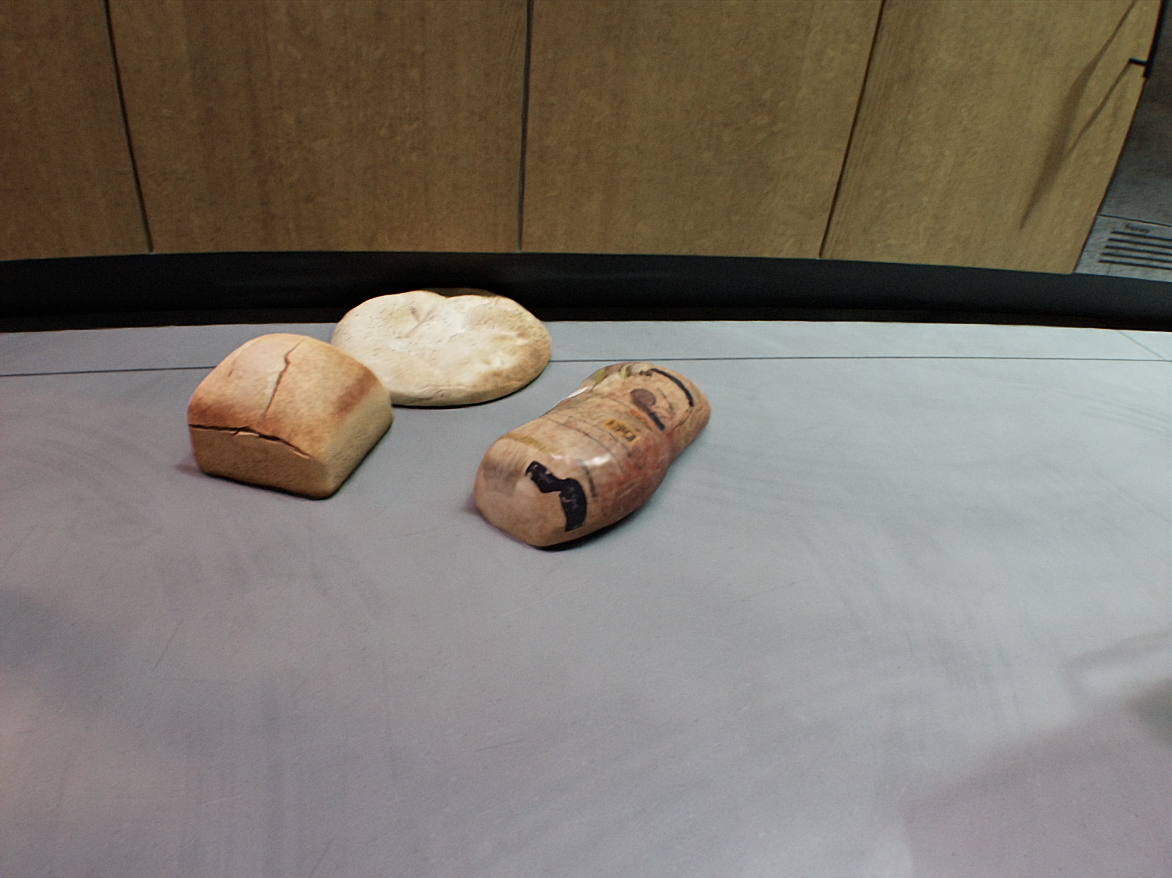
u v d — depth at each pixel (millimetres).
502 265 958
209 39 678
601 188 853
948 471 721
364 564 542
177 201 767
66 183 727
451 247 862
